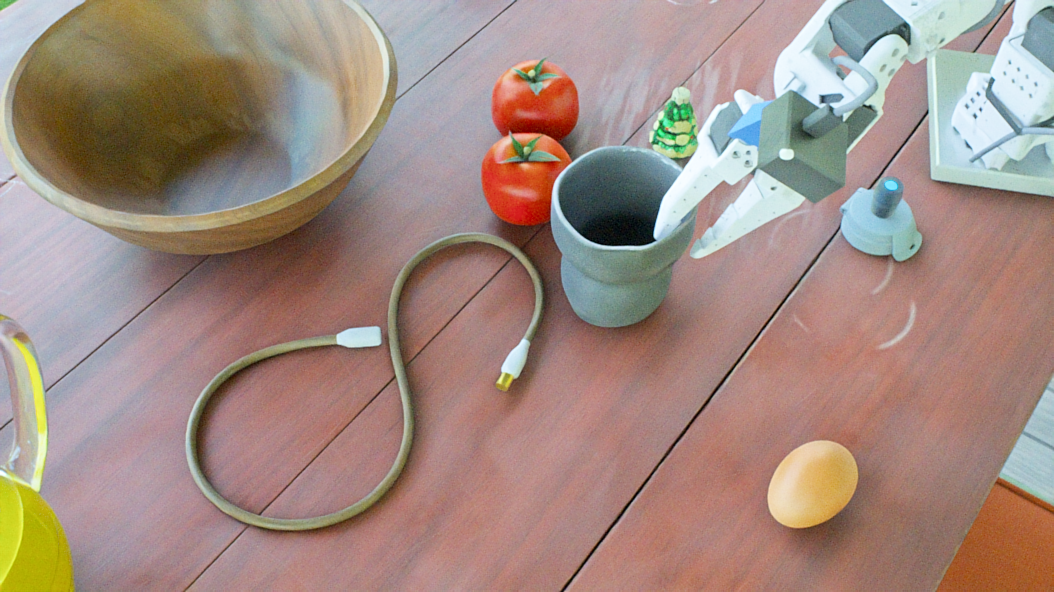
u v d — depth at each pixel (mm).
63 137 779
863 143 867
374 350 745
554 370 736
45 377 730
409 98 895
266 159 836
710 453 698
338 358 740
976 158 822
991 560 916
